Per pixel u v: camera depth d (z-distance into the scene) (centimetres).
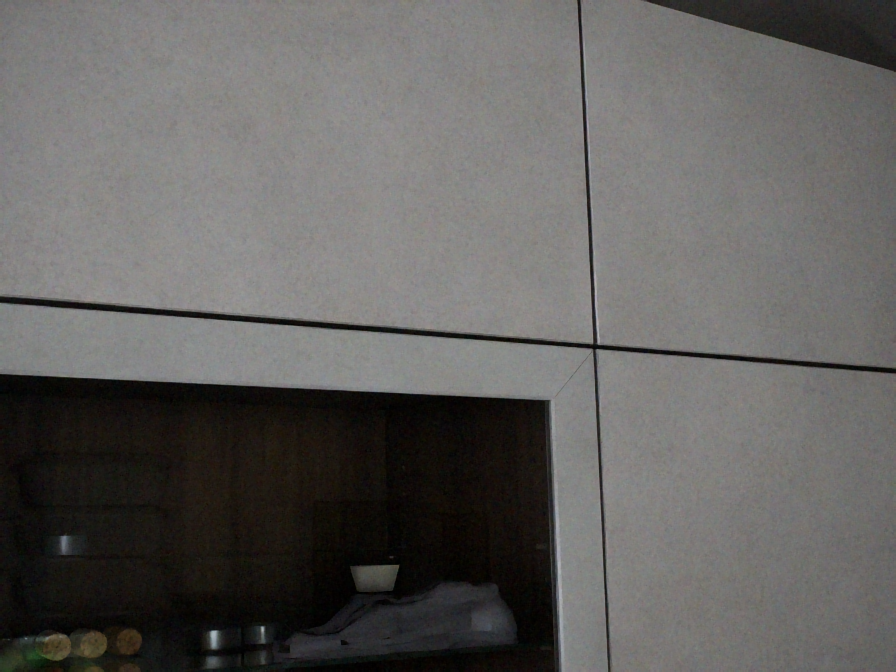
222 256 92.7
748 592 115.9
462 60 108.2
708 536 114.4
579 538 106.2
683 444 114.6
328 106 100.0
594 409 109.5
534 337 107.3
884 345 132.8
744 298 122.3
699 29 125.4
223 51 95.7
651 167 118.4
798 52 133.3
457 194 105.5
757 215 125.3
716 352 118.9
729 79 126.6
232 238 93.4
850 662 121.7
